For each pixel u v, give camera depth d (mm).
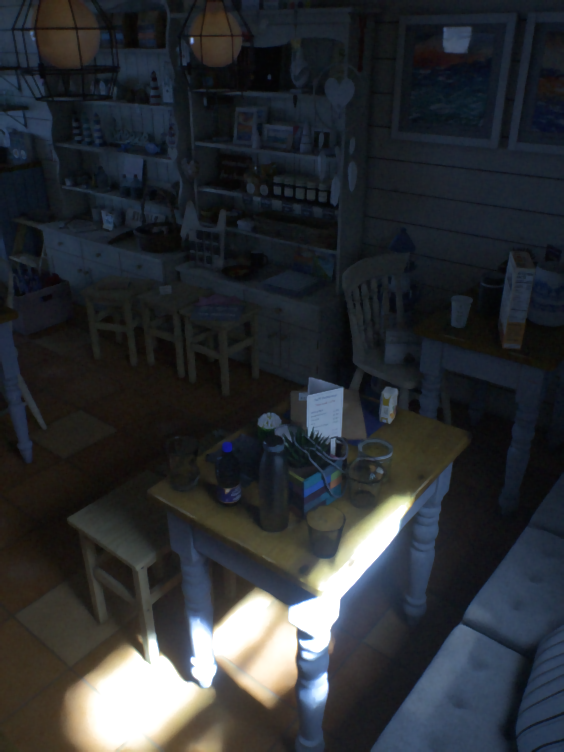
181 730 1855
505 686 1388
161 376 3796
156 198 4150
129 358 4012
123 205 4663
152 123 4170
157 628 2176
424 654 2079
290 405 1969
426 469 1688
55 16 871
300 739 1696
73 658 2072
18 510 2724
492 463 3006
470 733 1292
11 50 4855
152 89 3822
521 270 2197
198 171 3743
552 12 2529
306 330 3478
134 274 4212
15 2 4619
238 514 1533
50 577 2384
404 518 1714
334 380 3709
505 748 1271
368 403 1985
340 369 3616
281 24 3089
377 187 3333
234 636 2145
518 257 2298
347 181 3220
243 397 3570
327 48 3204
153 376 3797
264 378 3767
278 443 1379
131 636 2147
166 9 3508
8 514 2702
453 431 1850
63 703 1932
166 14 3659
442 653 1475
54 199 5221
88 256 4468
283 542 1447
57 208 5240
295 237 3563
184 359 3998
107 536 1921
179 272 4131
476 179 2993
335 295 3476
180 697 1948
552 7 2551
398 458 1733
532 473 2936
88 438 3212
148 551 1864
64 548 2520
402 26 2917
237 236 4062
